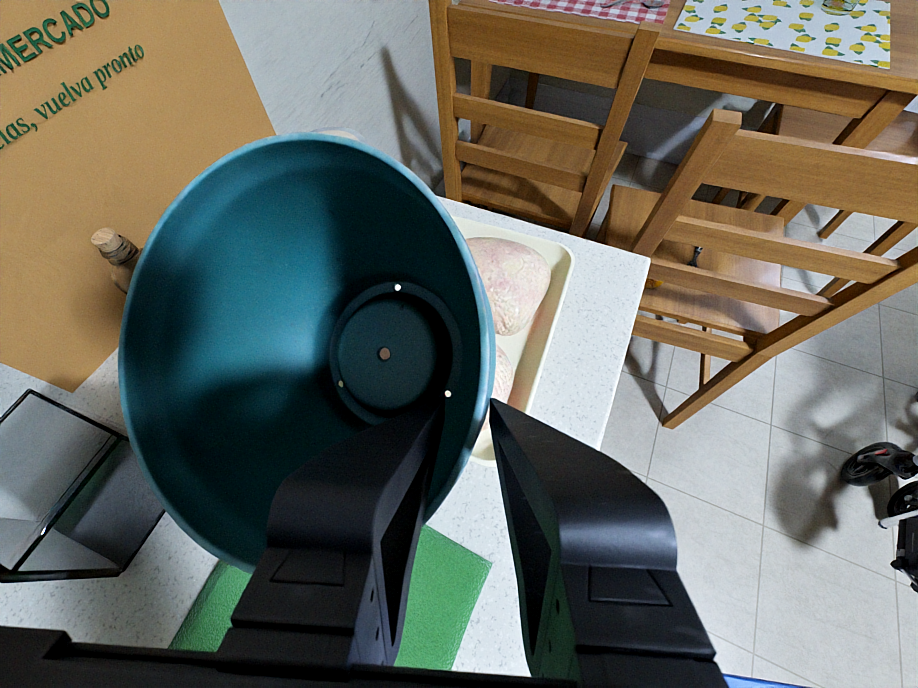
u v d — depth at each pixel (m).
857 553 1.019
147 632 0.243
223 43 0.324
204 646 0.236
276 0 0.601
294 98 0.699
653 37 0.566
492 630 0.237
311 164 0.156
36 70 0.233
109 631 0.244
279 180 0.167
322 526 0.068
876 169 0.451
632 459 1.152
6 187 0.241
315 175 0.165
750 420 1.193
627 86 0.635
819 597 0.978
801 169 0.479
